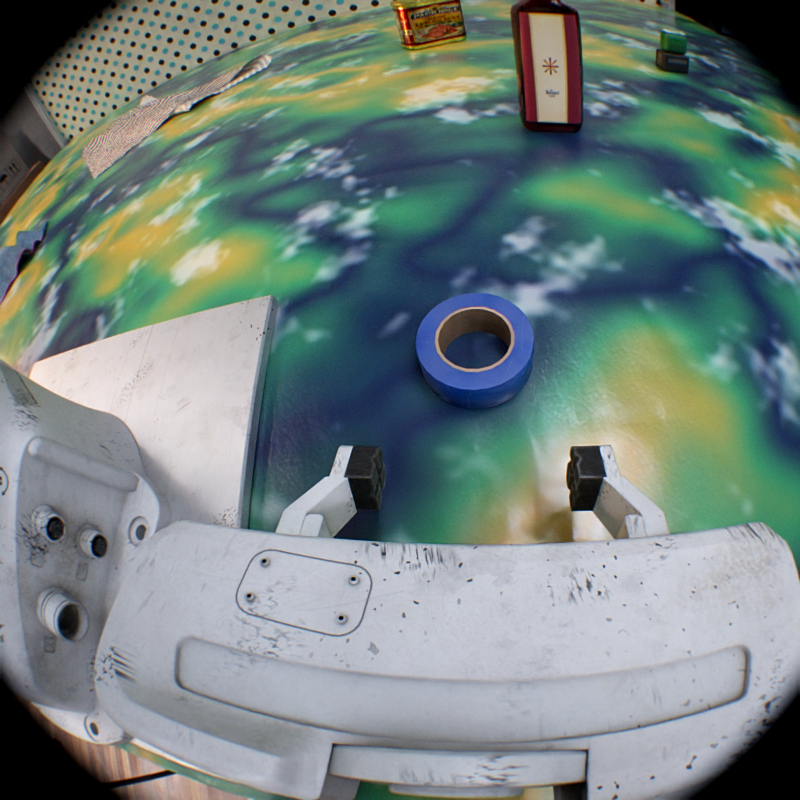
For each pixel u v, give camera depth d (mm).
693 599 84
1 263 445
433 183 305
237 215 340
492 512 188
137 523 198
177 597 101
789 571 79
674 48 343
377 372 234
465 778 53
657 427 189
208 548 114
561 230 259
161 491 213
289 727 73
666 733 59
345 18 731
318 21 778
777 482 159
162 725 63
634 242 244
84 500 171
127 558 187
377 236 286
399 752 60
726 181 261
